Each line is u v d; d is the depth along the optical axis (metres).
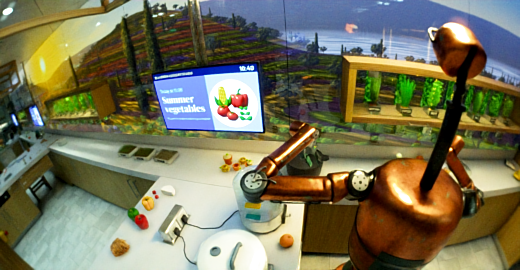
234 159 1.578
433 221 0.388
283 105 1.368
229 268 0.584
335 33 1.043
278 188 0.664
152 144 1.902
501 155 0.984
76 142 2.187
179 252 0.878
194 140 1.723
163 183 1.372
